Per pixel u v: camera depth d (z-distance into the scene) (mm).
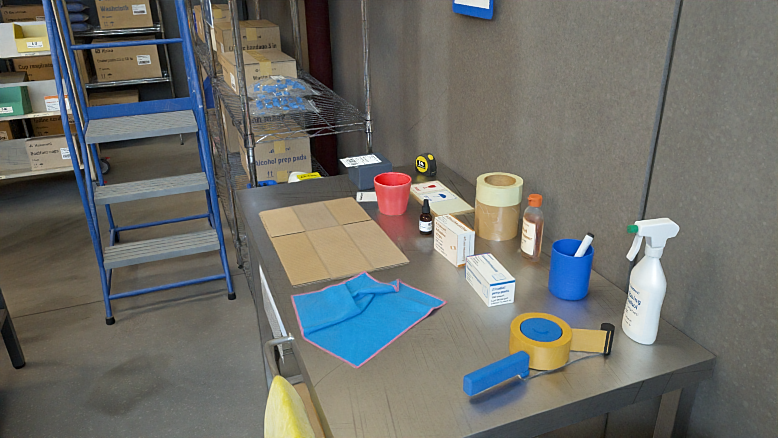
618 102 1213
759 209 956
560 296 1252
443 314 1213
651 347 1101
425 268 1386
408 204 1730
